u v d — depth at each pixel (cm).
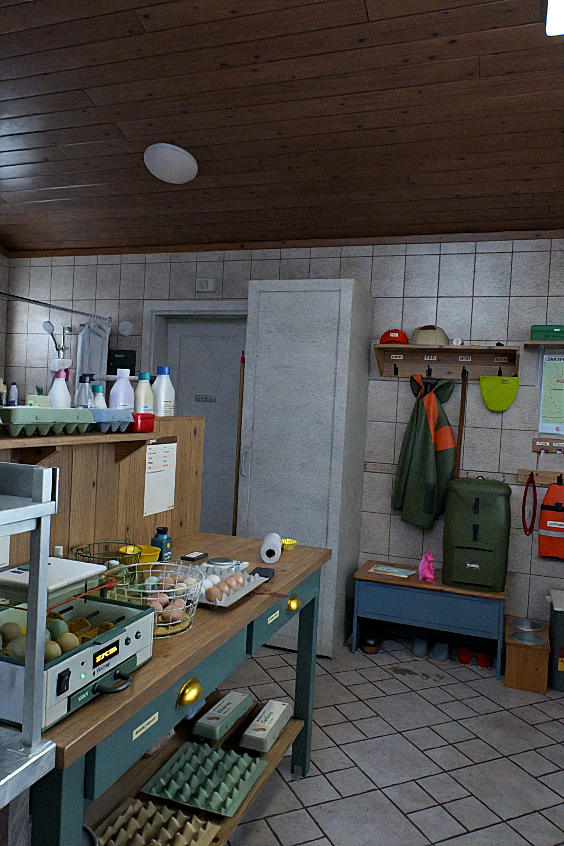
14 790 87.7
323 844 202.1
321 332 348.9
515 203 340.8
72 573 118.7
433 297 381.4
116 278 458.2
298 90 286.9
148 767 201.9
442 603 343.9
